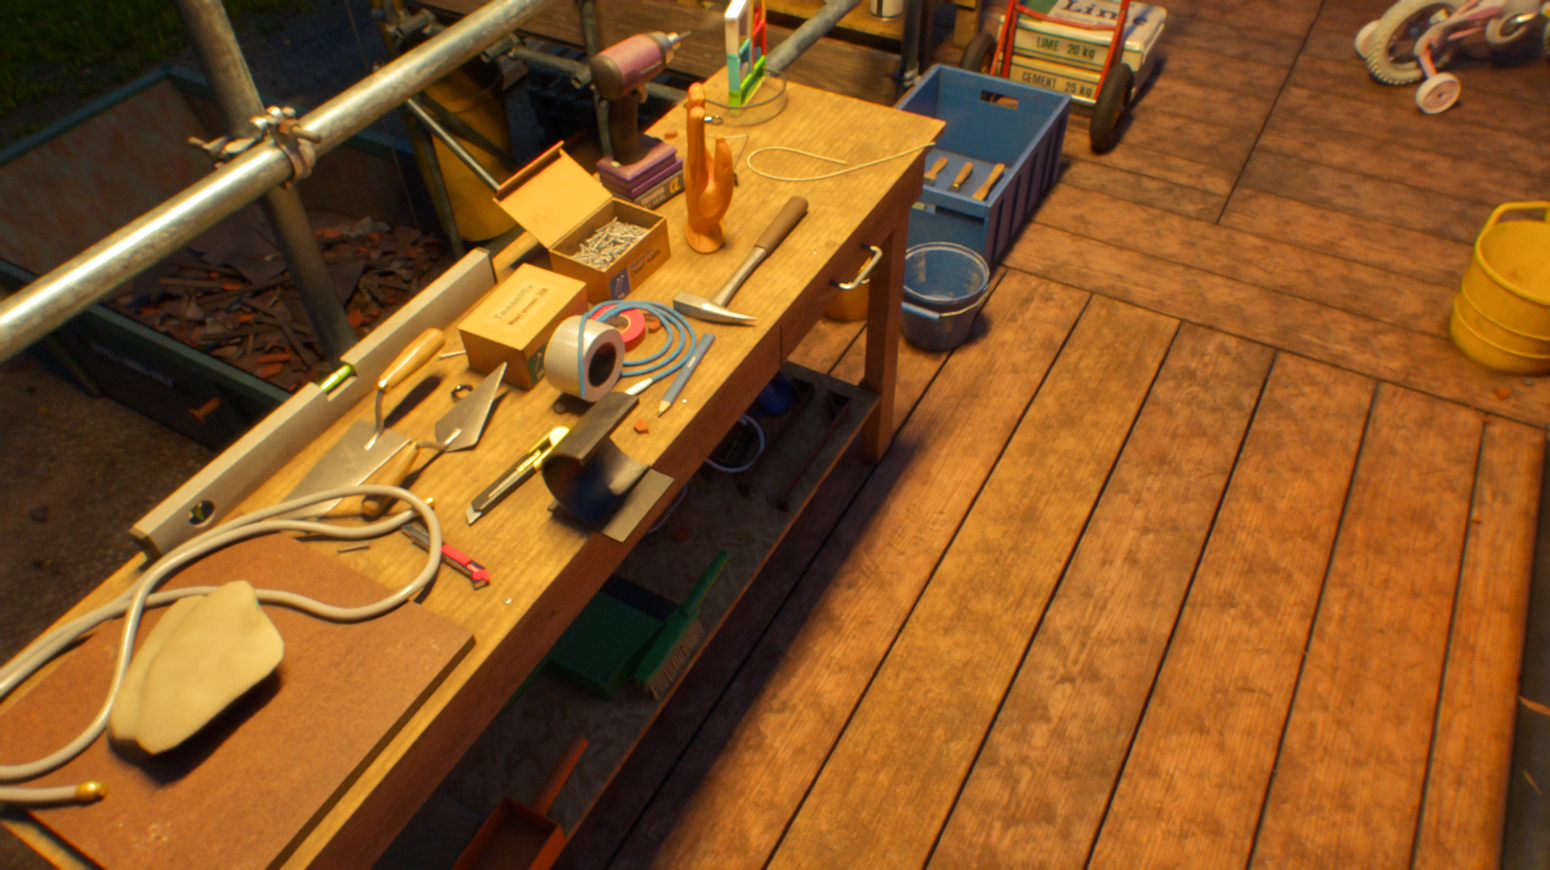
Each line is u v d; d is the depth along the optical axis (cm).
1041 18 321.6
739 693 201.5
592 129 755.3
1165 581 216.7
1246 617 210.3
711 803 186.8
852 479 237.5
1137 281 282.8
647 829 183.8
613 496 128.9
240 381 470.2
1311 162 320.2
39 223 616.9
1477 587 213.9
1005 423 248.1
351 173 636.5
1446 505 228.4
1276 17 383.4
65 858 100.8
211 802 102.3
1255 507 229.3
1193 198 308.0
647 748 194.2
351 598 118.3
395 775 110.3
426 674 111.4
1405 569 217.3
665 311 153.7
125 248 116.0
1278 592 214.2
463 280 152.0
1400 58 360.9
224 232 627.1
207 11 120.1
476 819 160.2
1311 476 234.9
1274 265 286.0
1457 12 328.7
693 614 180.2
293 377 554.1
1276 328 268.6
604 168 165.6
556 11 376.1
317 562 121.8
